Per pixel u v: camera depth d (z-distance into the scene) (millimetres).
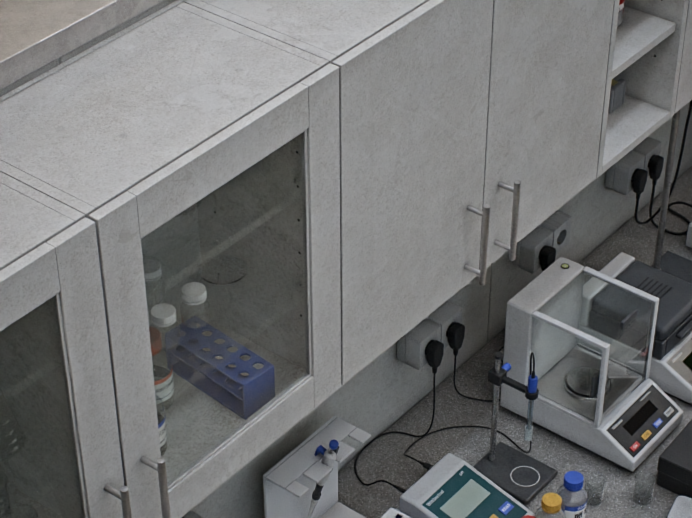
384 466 3713
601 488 3660
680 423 3821
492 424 3642
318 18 2637
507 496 3583
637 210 4254
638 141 3486
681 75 3530
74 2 2567
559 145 3206
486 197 3054
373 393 3699
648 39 3389
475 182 3000
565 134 3208
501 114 2980
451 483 3579
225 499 3381
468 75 2837
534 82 3031
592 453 3745
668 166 4033
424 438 3783
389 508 3613
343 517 3581
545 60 3032
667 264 4257
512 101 2993
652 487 3662
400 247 2877
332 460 3356
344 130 2604
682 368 3866
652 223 4401
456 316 3726
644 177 4190
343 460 3708
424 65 2715
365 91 2608
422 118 2773
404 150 2767
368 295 2854
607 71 3249
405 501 3539
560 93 3127
